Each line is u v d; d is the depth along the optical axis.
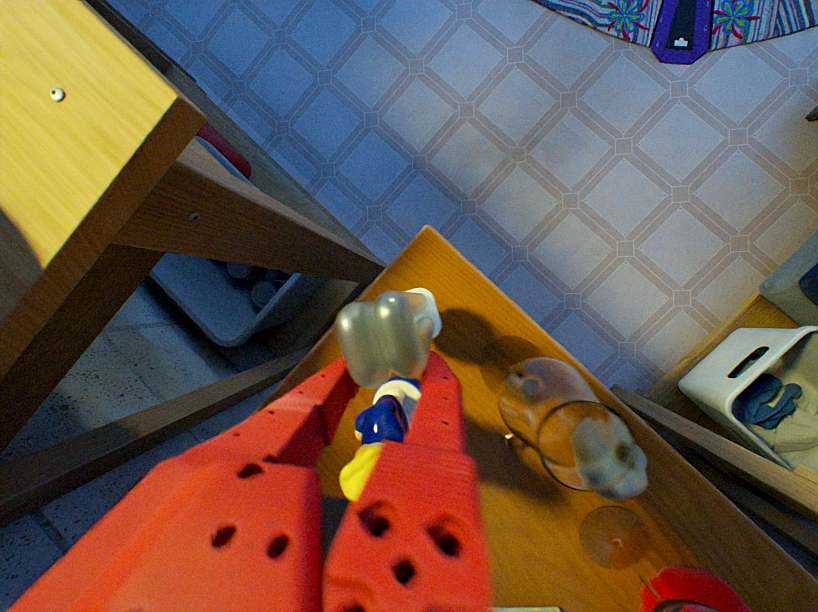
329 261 0.448
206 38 1.052
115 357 0.528
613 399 0.219
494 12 0.940
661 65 0.889
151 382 0.539
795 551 0.657
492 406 0.229
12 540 0.299
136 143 0.137
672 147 0.890
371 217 0.997
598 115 0.911
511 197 0.945
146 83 0.136
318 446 0.087
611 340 0.919
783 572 0.208
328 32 1.002
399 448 0.056
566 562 0.225
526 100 0.934
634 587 0.220
